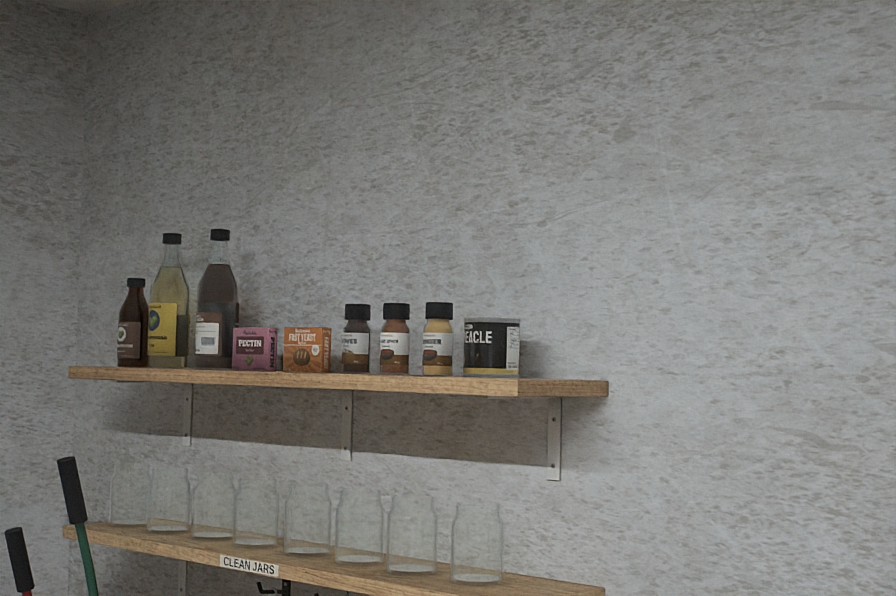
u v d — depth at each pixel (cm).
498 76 197.5
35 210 262.7
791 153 164.8
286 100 229.4
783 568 162.7
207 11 245.7
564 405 186.2
